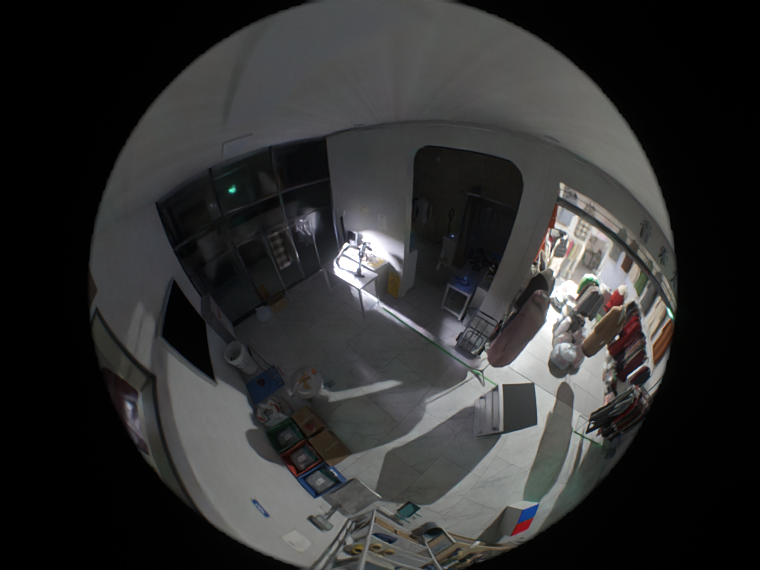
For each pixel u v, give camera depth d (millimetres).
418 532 676
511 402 1487
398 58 270
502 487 1024
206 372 1342
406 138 1947
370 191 2983
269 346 3063
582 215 1009
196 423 650
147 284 778
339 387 2571
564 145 634
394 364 2873
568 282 3147
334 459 1513
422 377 2677
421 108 1019
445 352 2986
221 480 350
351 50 205
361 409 2313
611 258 2464
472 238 3813
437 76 391
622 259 2090
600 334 1444
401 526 810
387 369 2810
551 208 1216
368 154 2529
